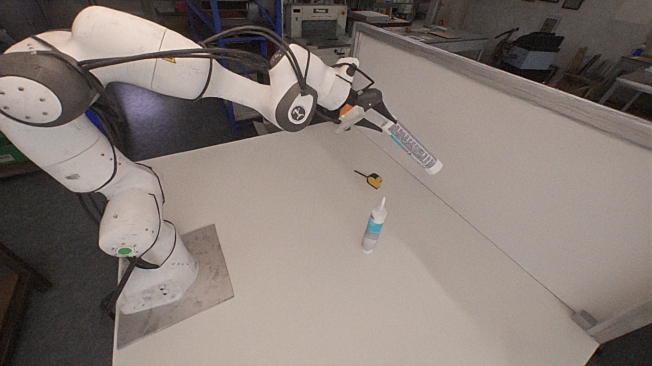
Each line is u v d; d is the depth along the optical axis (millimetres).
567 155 749
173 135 2740
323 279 856
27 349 1232
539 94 747
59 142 428
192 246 901
